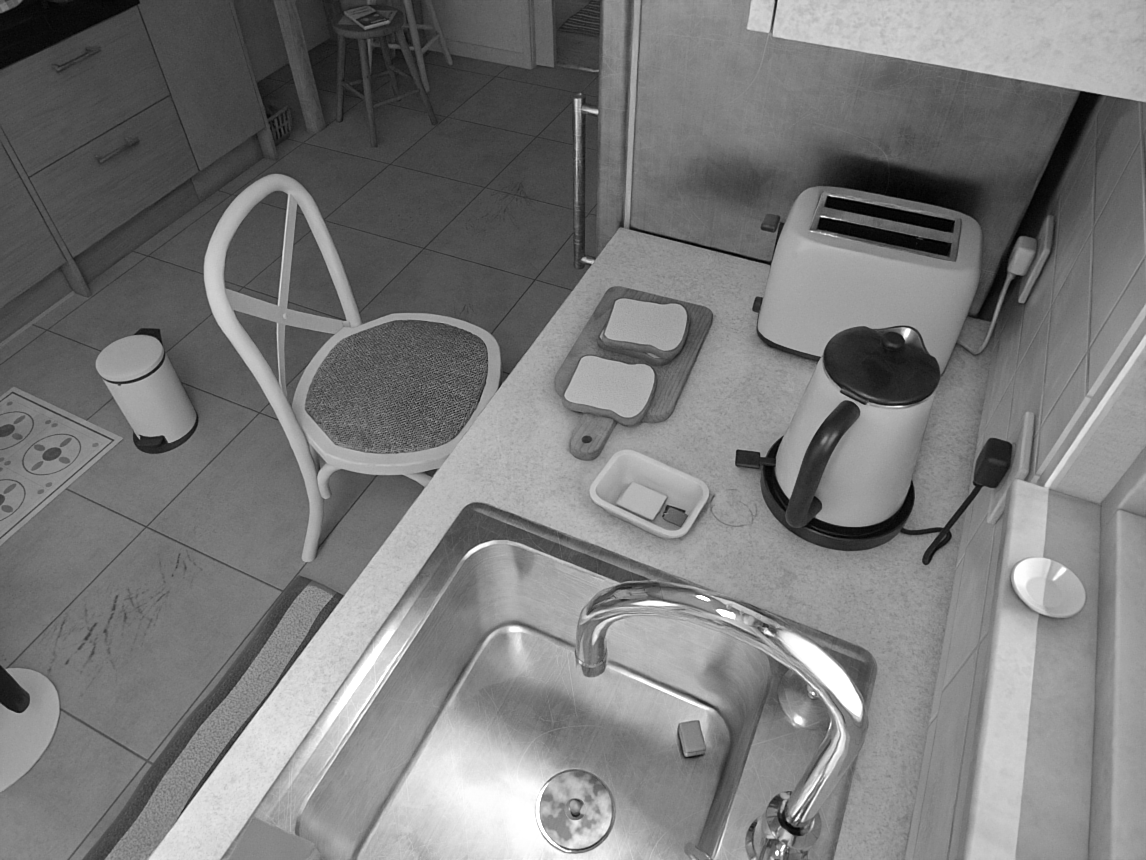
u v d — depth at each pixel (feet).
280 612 6.194
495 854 2.864
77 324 8.647
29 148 7.832
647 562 3.040
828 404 2.750
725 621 1.572
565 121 11.597
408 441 5.400
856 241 3.370
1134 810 1.578
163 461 7.299
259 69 12.615
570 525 3.161
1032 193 3.480
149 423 7.185
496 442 3.462
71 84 8.015
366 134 11.423
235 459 7.304
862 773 2.499
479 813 2.960
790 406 3.583
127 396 6.925
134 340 7.057
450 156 10.960
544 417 3.558
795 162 3.858
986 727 1.805
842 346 2.771
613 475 3.241
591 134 11.323
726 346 3.860
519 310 8.692
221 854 2.363
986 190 3.554
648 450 3.419
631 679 3.309
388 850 2.877
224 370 8.114
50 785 5.350
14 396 7.889
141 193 9.169
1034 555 2.113
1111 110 2.915
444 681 3.182
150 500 6.995
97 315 8.746
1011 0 1.669
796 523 2.831
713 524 3.154
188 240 9.694
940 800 2.171
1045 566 2.038
